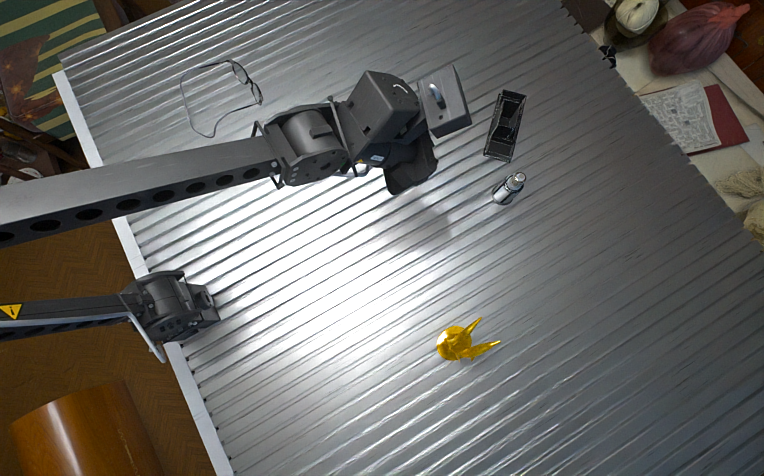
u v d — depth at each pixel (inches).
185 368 26.93
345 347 27.23
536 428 26.01
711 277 28.61
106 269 59.13
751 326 27.75
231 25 33.87
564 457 25.58
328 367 26.89
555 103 32.14
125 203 11.73
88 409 46.79
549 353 27.66
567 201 30.02
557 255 28.95
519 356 27.18
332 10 34.33
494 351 27.67
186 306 22.08
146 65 32.82
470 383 27.13
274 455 25.51
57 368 55.55
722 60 45.81
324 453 25.56
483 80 32.65
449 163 30.75
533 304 28.04
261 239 29.34
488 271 28.62
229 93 32.20
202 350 27.57
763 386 27.05
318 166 14.84
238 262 28.68
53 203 9.86
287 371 27.25
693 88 42.37
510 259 28.86
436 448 25.70
